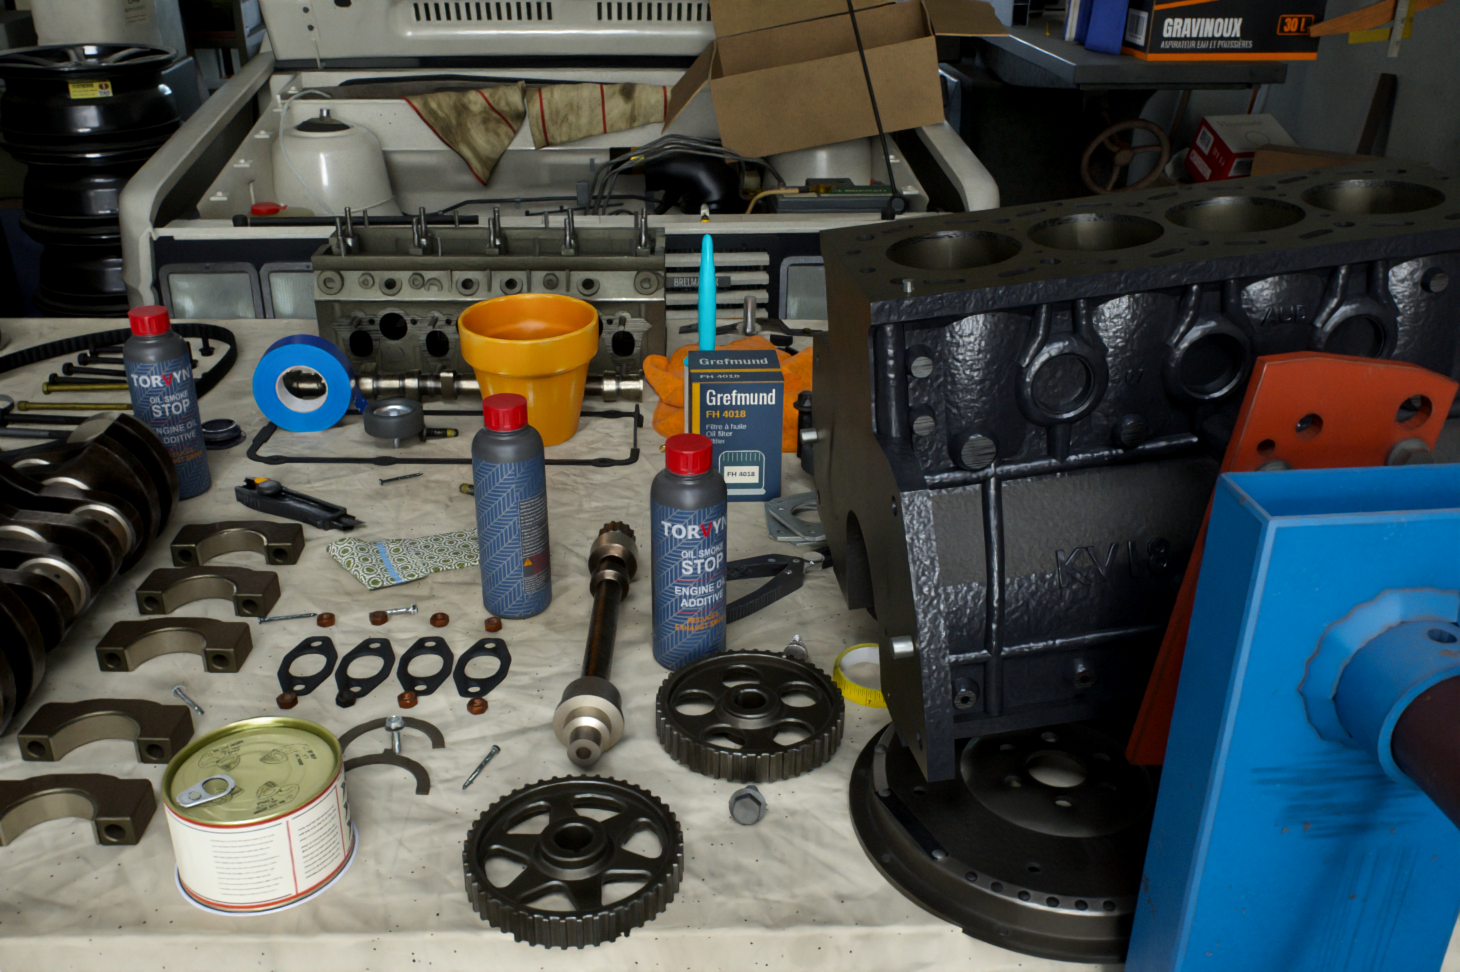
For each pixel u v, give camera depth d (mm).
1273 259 746
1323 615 583
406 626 1059
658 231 1625
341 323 1534
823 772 896
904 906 782
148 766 895
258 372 1375
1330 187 857
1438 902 669
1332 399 694
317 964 763
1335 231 765
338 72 3084
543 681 991
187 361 1221
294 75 3048
